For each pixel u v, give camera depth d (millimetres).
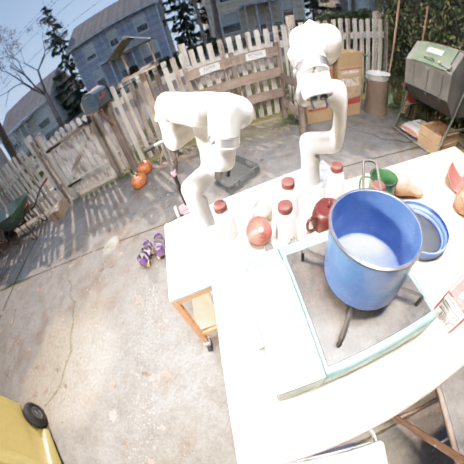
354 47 2290
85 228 2460
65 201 3020
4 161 4951
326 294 384
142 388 1111
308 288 404
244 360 425
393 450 599
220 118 435
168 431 932
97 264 1939
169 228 1092
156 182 2603
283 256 470
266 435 323
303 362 313
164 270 1653
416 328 288
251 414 354
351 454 478
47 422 1030
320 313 366
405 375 301
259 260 480
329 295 381
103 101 2157
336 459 484
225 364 430
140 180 2548
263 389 378
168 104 521
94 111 2076
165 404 1029
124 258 1876
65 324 1565
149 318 1413
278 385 302
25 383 1257
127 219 2269
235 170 2267
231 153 498
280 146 2357
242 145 2598
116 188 2881
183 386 1076
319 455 554
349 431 283
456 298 279
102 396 1116
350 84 2212
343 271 291
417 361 305
